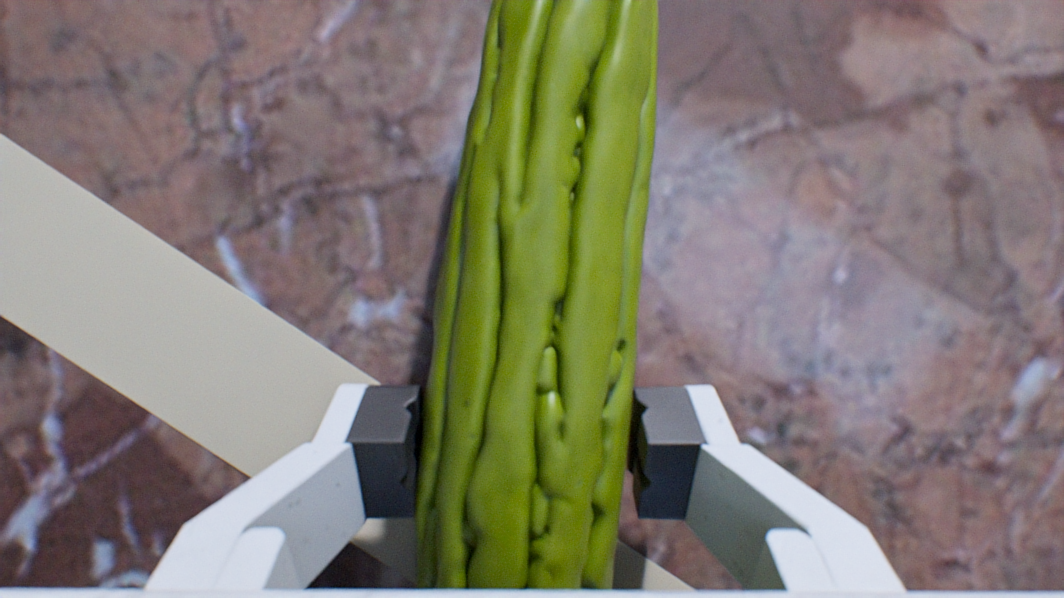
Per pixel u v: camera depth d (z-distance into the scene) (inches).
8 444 4.96
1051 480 4.93
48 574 5.02
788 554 2.81
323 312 4.89
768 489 3.19
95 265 4.87
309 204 4.85
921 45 4.76
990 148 4.80
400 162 4.82
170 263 4.87
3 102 4.82
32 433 4.95
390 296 4.88
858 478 4.94
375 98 4.80
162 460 4.96
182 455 4.96
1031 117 4.78
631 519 4.97
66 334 4.90
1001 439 4.92
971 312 4.86
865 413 4.91
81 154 4.83
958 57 4.76
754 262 4.85
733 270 4.86
